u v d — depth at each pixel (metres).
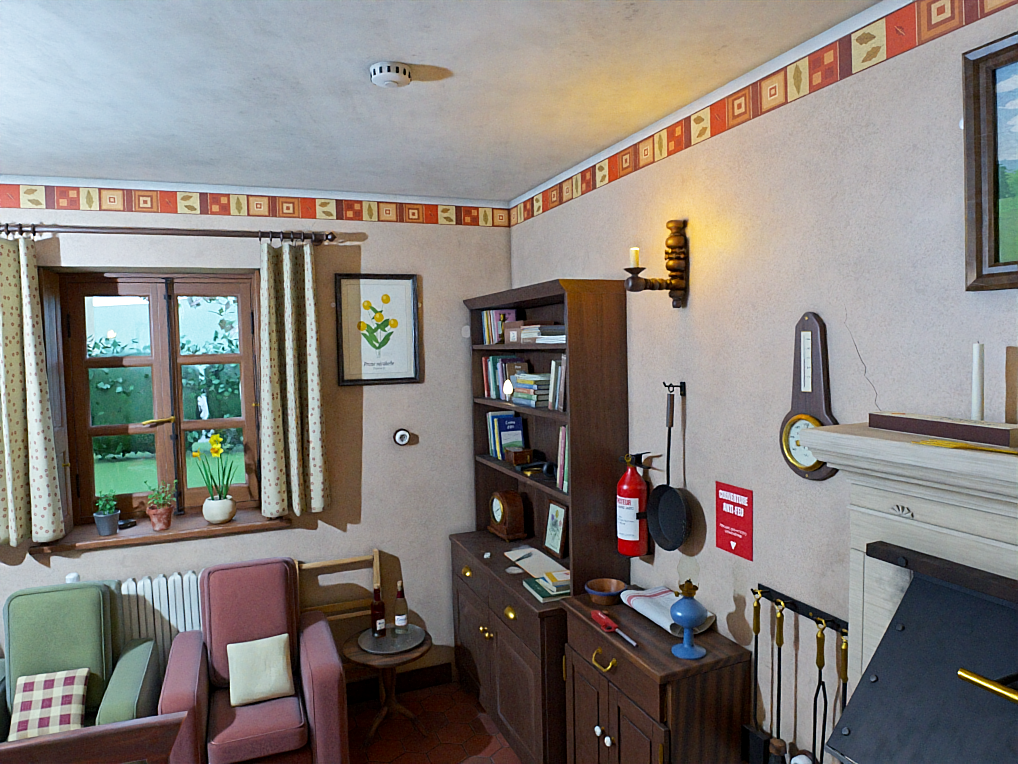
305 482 3.018
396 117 2.122
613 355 2.440
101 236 2.747
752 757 1.851
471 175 2.886
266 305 2.854
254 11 1.416
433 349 3.322
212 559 2.959
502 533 3.244
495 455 3.302
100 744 1.196
